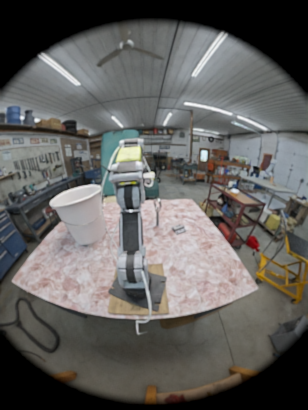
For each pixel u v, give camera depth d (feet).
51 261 1.245
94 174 12.750
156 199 1.851
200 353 1.263
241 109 7.836
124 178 0.769
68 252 1.464
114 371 0.875
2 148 2.305
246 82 3.272
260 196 8.021
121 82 5.575
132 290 0.833
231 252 1.396
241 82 3.532
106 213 2.614
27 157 4.404
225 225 4.467
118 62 3.137
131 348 1.527
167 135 24.261
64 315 1.988
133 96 8.388
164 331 1.979
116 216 2.476
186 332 1.883
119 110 11.802
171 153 26.823
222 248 1.496
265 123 8.519
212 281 1.056
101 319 2.191
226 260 1.287
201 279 1.105
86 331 1.751
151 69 4.198
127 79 5.242
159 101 9.892
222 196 4.729
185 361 1.139
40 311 1.760
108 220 2.331
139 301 0.873
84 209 1.361
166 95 8.352
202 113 12.387
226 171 13.355
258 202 3.162
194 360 1.120
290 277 2.150
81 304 0.810
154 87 6.803
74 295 0.884
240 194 3.867
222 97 6.717
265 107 5.162
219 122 14.746
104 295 0.954
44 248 1.457
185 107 11.091
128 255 0.824
